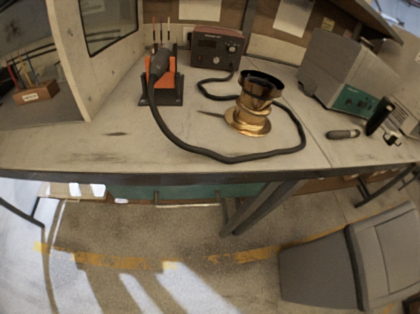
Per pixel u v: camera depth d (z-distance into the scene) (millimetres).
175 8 557
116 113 290
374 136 408
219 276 818
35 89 266
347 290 353
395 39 380
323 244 563
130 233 912
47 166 189
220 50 445
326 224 1096
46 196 761
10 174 174
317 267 552
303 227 1071
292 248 788
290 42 714
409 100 451
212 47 437
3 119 236
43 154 201
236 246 951
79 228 851
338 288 396
